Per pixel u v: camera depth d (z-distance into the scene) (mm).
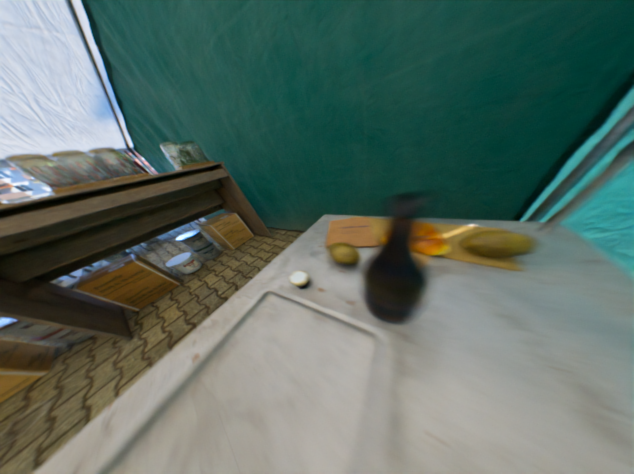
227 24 811
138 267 1305
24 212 833
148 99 1487
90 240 1158
